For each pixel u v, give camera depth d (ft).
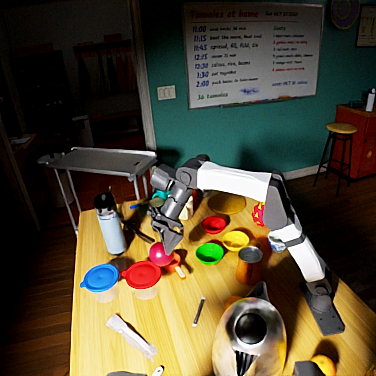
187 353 2.212
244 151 9.530
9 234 8.231
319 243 7.249
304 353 2.095
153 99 7.821
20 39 13.822
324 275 2.205
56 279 6.758
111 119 17.528
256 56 8.061
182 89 7.935
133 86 16.839
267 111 9.088
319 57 8.662
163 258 2.540
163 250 2.553
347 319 2.319
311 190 9.813
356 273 6.121
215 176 2.220
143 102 7.725
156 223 2.356
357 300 2.487
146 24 6.835
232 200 4.355
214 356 1.840
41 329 5.396
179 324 2.487
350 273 6.152
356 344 2.093
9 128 12.322
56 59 14.842
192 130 8.614
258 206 3.622
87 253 3.498
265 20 7.617
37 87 14.708
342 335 2.186
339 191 9.572
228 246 3.393
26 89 14.528
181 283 2.956
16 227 8.251
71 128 16.913
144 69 7.326
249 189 2.141
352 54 9.044
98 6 14.300
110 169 5.516
